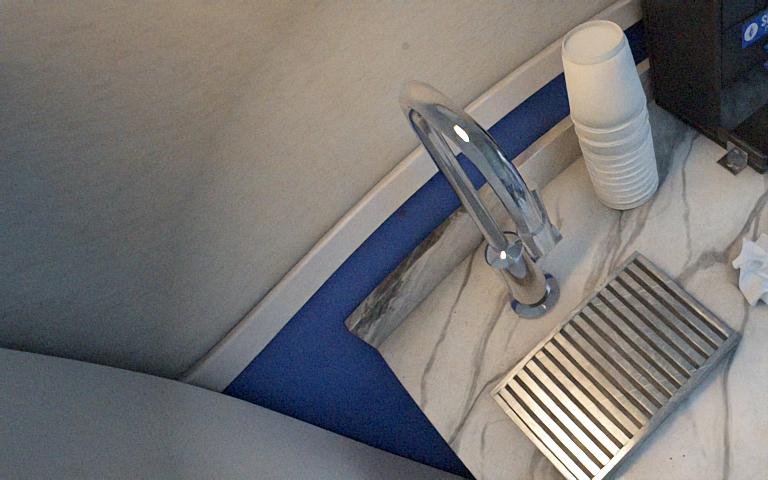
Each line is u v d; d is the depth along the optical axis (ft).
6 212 0.943
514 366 1.896
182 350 1.291
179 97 0.972
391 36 1.212
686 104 2.084
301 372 1.727
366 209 1.510
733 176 2.121
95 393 1.055
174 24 0.914
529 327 1.941
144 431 1.062
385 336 1.932
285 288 1.422
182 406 1.220
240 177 1.140
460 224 1.888
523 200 0.896
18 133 0.895
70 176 0.952
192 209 1.103
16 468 0.845
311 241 1.438
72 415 0.979
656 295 1.892
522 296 1.831
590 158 1.827
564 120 1.999
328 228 1.464
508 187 0.858
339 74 1.172
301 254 1.434
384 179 1.512
